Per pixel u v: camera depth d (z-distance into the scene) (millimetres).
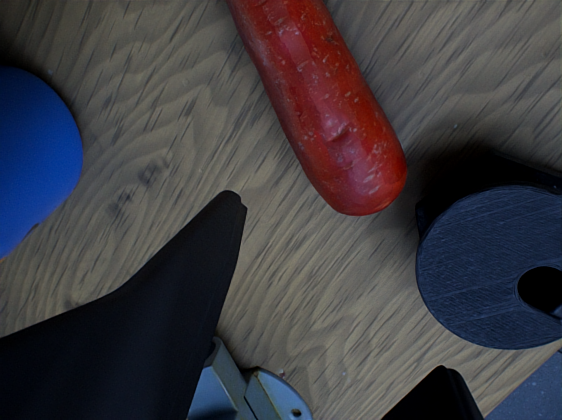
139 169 310
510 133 266
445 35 256
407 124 274
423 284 260
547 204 236
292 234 307
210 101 288
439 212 248
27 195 260
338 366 334
